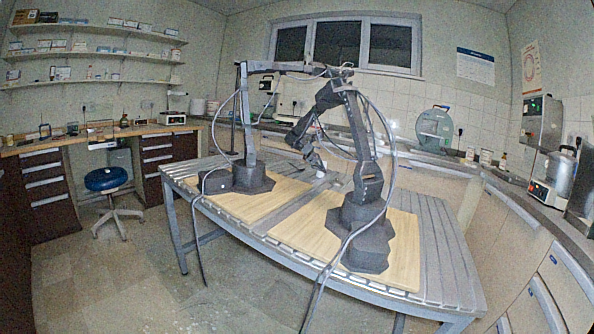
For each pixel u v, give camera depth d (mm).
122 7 1075
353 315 823
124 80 1295
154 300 689
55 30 505
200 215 1666
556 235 141
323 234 458
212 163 948
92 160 1257
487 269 464
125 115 1416
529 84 637
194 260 1105
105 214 1027
